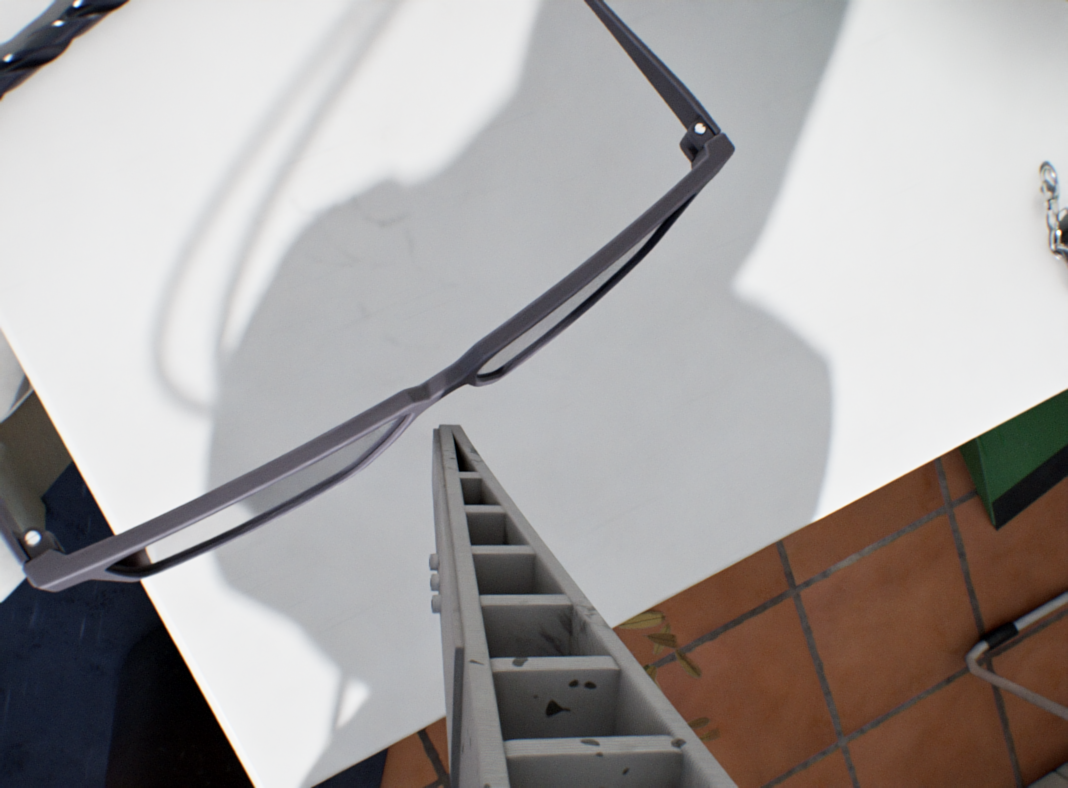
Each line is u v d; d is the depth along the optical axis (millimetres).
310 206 365
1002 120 449
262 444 377
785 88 414
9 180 334
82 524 1041
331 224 369
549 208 393
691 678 1328
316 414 381
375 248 375
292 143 359
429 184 377
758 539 454
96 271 348
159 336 358
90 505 1039
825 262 436
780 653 1365
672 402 427
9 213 336
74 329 349
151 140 345
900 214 443
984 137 448
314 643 399
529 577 135
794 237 429
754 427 442
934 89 435
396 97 367
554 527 421
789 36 410
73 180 340
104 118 339
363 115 365
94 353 353
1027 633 1500
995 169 453
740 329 430
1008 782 1548
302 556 390
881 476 468
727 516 446
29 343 346
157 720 896
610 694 107
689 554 444
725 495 444
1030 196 462
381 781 1206
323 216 367
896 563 1395
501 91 378
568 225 397
